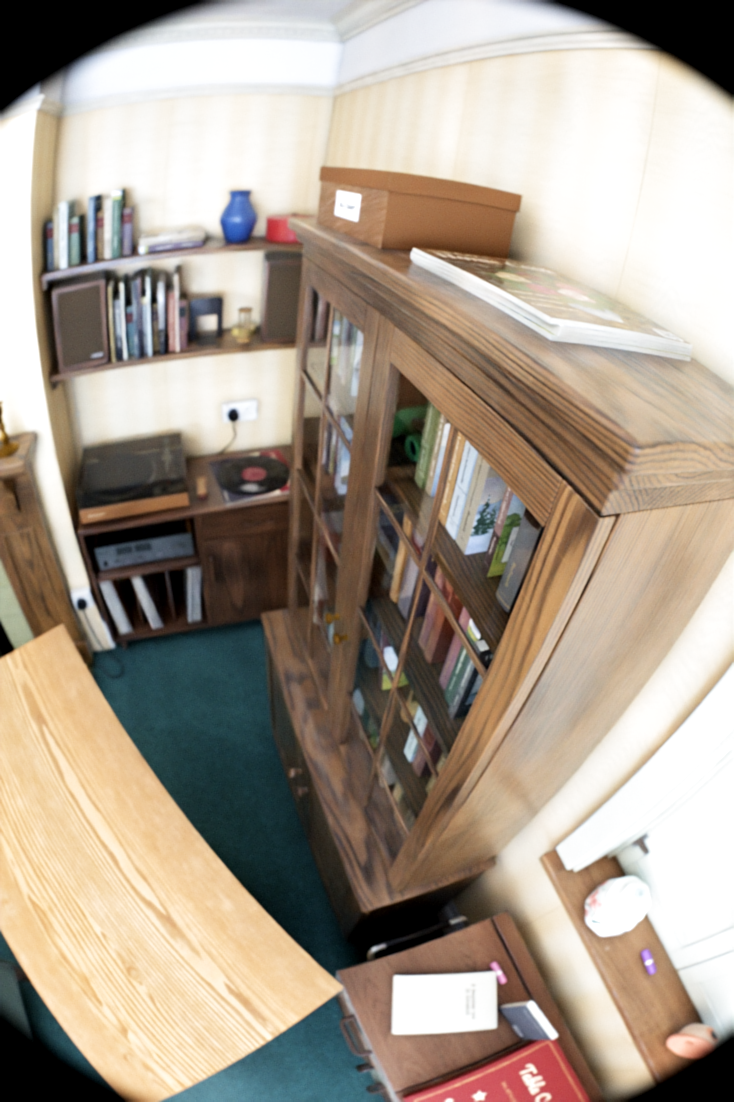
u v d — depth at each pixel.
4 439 1.376
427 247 0.681
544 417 0.382
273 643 1.567
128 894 0.753
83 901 0.716
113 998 0.586
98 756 0.951
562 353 0.387
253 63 1.164
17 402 1.427
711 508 0.423
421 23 0.767
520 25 0.524
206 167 1.426
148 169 1.345
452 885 1.196
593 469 0.344
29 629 2.028
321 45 1.175
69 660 1.108
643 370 0.403
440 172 0.932
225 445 2.268
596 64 0.447
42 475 1.642
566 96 0.536
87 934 0.669
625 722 0.748
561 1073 0.652
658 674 0.674
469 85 0.731
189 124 1.274
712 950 0.613
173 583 2.512
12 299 1.194
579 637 0.477
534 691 0.520
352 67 1.175
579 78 0.492
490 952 0.949
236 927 0.753
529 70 0.573
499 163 0.750
